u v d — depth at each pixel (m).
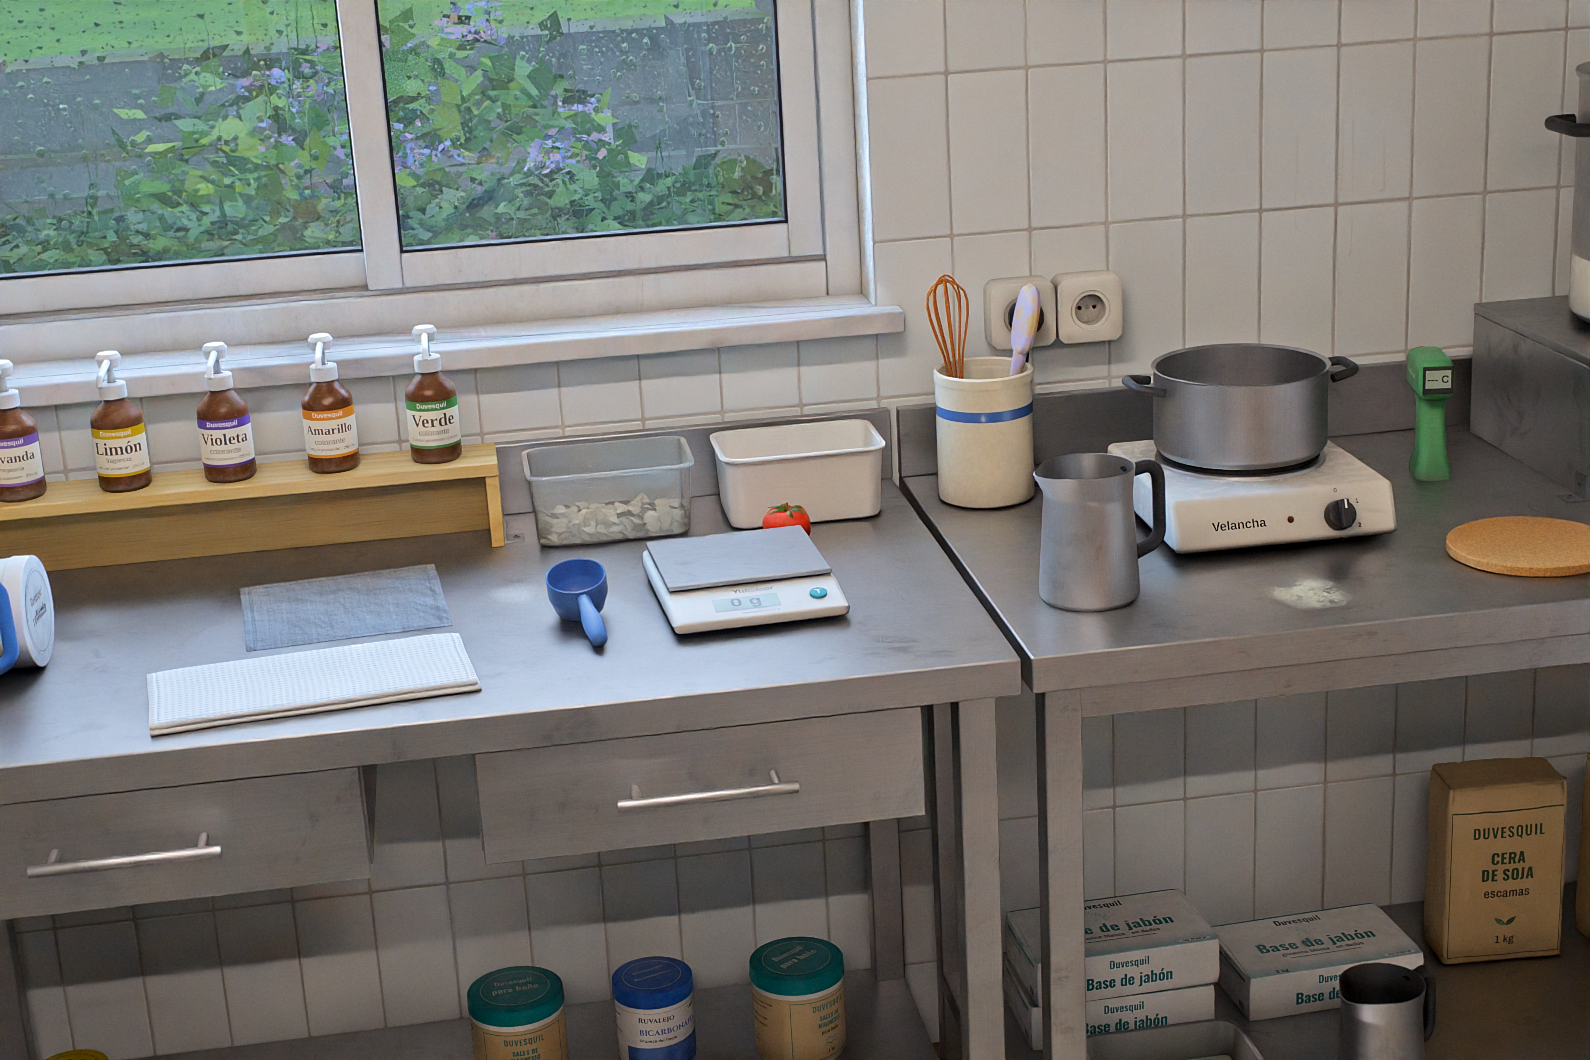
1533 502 2.719
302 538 2.797
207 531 2.777
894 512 2.810
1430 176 2.961
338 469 2.715
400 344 2.829
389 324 2.897
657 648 2.405
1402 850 3.248
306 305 2.875
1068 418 2.961
